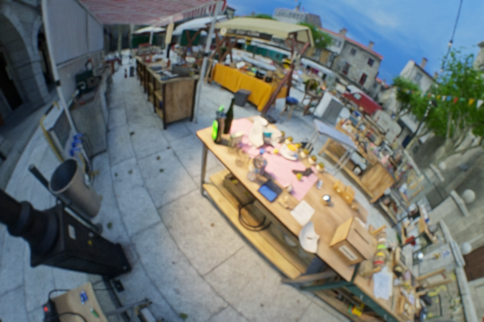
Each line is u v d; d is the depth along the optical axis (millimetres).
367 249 490
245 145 1114
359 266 600
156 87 2260
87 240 412
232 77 3808
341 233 637
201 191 1569
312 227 721
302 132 3531
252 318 751
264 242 1176
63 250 181
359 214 881
